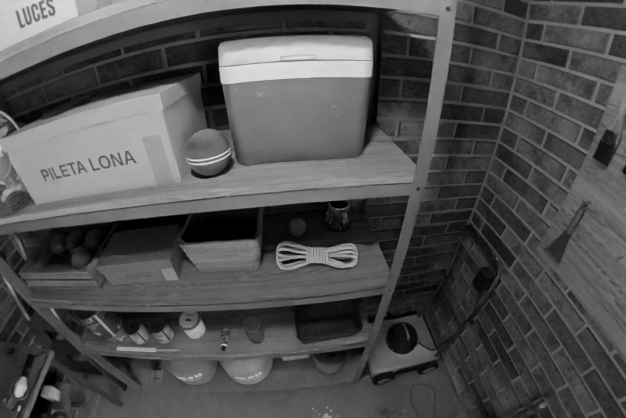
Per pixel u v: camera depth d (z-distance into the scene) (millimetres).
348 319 1121
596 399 463
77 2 304
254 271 840
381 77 783
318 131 567
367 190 563
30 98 600
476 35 689
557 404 608
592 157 520
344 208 936
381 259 872
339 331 1075
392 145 690
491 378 1013
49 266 807
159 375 1397
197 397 1324
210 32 632
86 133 438
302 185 542
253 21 629
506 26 662
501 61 746
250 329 962
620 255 446
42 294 703
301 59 464
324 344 1031
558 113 634
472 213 1206
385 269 836
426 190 1082
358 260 872
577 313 600
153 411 1214
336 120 555
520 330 871
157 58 648
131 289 763
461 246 1317
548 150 703
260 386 1409
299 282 804
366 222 1031
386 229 1204
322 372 1484
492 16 644
